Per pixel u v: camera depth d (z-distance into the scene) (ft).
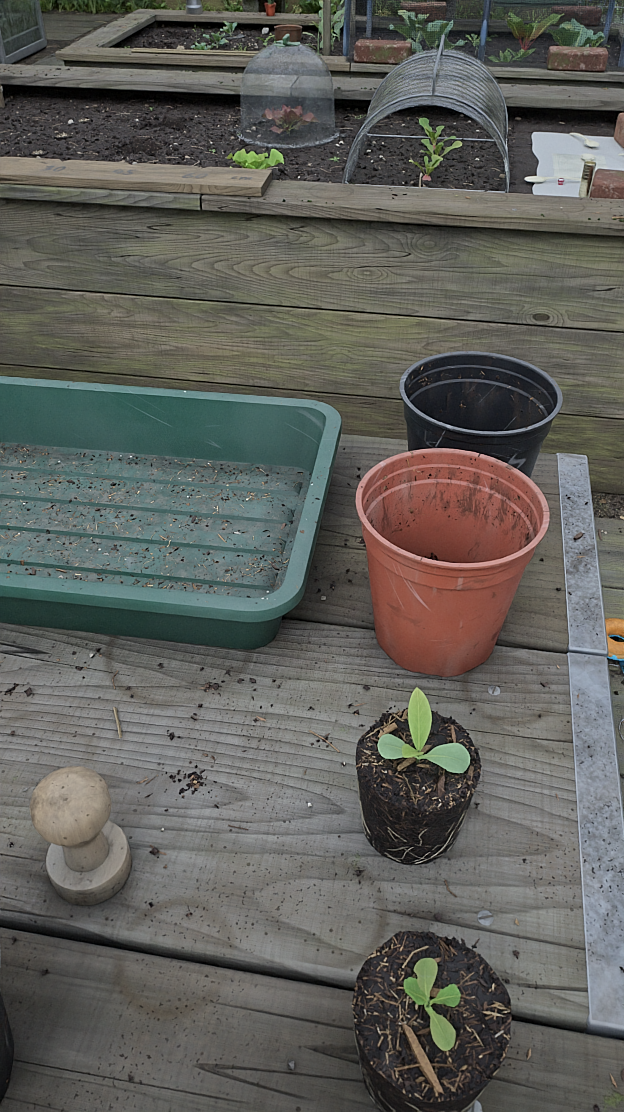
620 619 5.359
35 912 1.360
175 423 2.254
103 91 8.290
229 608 1.624
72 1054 1.204
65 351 6.575
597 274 5.504
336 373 6.291
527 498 1.654
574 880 1.399
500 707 1.670
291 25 13.157
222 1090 1.170
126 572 1.950
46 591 1.665
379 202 5.463
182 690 1.703
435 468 1.744
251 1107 1.155
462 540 1.823
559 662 1.758
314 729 1.630
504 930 1.337
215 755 1.586
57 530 2.062
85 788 1.267
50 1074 1.185
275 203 5.492
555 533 2.071
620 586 5.786
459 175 6.585
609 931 1.334
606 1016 1.240
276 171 6.633
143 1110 1.152
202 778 1.548
